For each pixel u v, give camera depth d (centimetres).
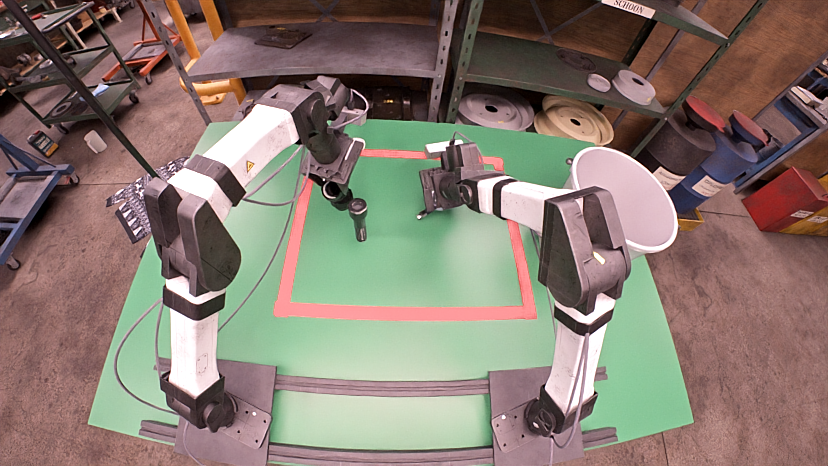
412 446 49.0
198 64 91.3
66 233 140.9
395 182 80.5
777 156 172.1
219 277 30.5
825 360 126.5
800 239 187.5
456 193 57.5
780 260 171.2
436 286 66.2
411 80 142.7
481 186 46.3
